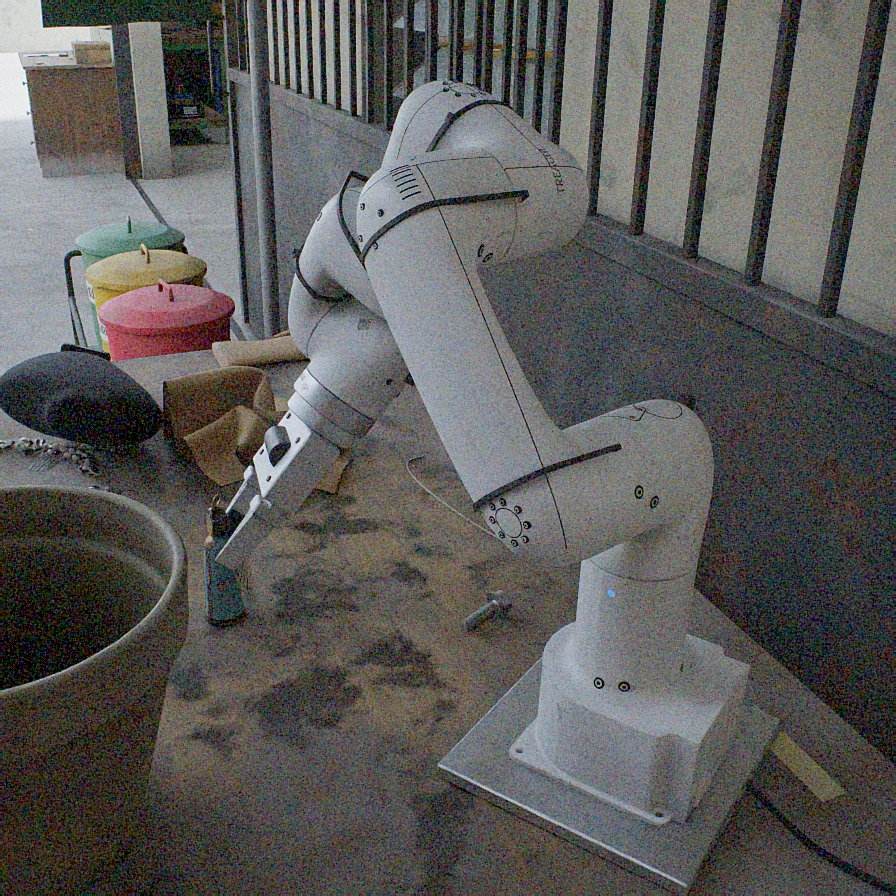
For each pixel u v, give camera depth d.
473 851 0.690
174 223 5.736
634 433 0.618
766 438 1.134
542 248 0.680
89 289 3.207
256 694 0.835
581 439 0.601
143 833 0.696
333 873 0.670
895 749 1.014
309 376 0.865
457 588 0.986
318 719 0.809
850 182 0.952
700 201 1.183
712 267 1.178
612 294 1.390
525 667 0.876
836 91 1.047
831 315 1.013
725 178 1.239
